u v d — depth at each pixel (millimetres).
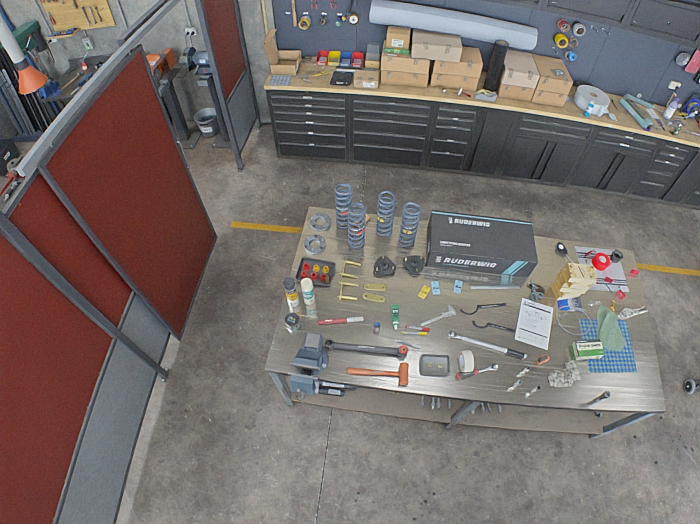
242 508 2444
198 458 2622
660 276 3501
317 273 2498
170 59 3732
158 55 3676
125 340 2361
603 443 2654
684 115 3566
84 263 1952
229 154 4376
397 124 3786
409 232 2477
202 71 3690
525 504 2446
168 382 2932
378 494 2519
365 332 2283
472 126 3684
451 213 2570
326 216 2728
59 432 1752
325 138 4035
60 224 1736
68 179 1696
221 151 4407
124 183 2170
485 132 3719
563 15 3118
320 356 2066
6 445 1389
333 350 2220
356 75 3485
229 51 3474
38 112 4456
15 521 1405
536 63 3365
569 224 3852
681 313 3264
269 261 3575
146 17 2102
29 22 3538
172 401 2849
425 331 2287
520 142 3750
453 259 2447
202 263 3410
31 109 4413
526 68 3299
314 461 2642
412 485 2551
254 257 3598
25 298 1533
